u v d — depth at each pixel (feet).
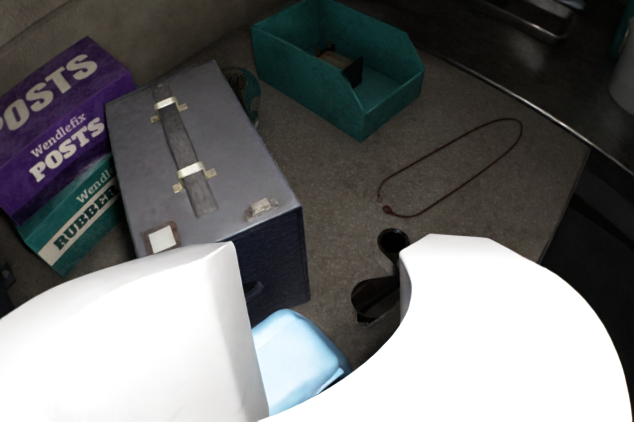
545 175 1.262
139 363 0.200
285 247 0.768
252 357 0.360
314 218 1.182
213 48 1.677
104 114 0.949
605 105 1.489
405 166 1.283
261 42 1.353
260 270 0.791
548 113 1.439
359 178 1.258
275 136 1.362
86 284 0.201
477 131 1.370
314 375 0.550
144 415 0.196
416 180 1.252
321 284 1.071
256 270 0.783
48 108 0.875
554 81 1.559
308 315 1.024
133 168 0.739
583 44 1.775
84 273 1.088
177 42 1.561
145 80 1.549
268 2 1.819
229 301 0.308
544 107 1.456
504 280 0.169
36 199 0.911
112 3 1.201
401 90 1.321
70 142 0.910
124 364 0.187
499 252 0.230
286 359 0.561
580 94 1.520
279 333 0.582
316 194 1.228
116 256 1.120
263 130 1.379
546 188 1.232
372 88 1.473
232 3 1.655
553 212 1.179
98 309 0.173
